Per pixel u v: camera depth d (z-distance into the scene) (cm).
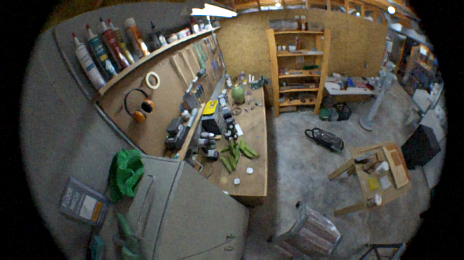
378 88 130.3
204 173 106.3
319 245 48.2
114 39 28.0
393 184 44.4
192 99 88.7
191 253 26.3
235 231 75.3
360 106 201.2
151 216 23.5
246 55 201.3
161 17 64.9
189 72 105.2
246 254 100.0
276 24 132.8
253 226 127.0
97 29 24.1
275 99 219.6
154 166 36.0
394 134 117.9
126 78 46.4
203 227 37.6
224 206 60.8
